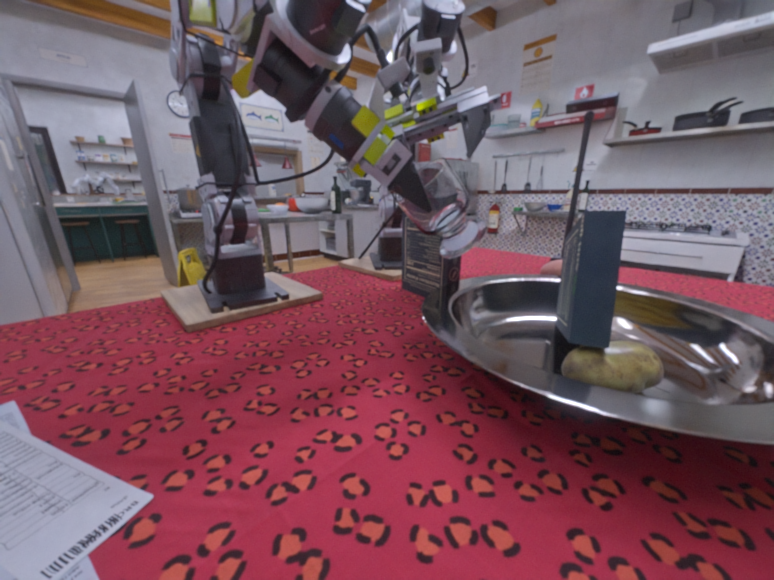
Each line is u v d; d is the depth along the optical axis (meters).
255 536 0.181
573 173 2.727
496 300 0.507
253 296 0.537
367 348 0.407
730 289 0.675
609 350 0.307
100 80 3.112
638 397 0.213
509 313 0.505
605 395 0.215
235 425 0.269
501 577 0.161
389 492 0.208
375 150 0.295
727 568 0.165
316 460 0.233
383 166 0.271
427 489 0.211
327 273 0.801
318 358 0.381
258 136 4.085
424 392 0.315
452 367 0.362
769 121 1.746
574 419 0.277
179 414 0.282
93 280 3.776
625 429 0.265
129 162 6.696
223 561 0.168
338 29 0.251
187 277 2.274
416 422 0.273
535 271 0.831
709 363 0.353
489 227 3.318
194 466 0.227
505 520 0.190
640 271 0.837
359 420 0.276
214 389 0.319
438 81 0.465
